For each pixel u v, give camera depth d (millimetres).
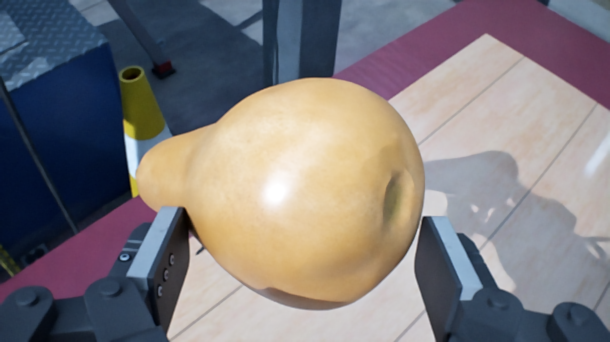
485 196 523
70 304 102
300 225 108
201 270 448
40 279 430
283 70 861
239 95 1659
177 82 1688
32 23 1064
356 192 110
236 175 112
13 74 938
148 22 1928
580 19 2134
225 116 129
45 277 432
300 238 109
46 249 1216
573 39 759
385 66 665
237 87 1685
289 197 107
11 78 930
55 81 980
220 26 1924
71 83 1015
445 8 2125
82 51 993
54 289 425
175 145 162
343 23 1982
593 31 2112
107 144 1205
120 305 96
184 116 1580
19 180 1055
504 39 735
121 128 1209
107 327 90
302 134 110
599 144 590
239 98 1649
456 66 673
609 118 626
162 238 123
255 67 1761
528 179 543
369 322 423
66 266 442
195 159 132
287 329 415
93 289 100
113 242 463
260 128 114
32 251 1208
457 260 120
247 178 110
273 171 108
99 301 97
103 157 1221
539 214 510
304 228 108
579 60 719
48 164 1096
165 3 2028
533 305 438
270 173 109
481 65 679
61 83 995
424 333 418
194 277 442
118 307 96
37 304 94
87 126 1122
